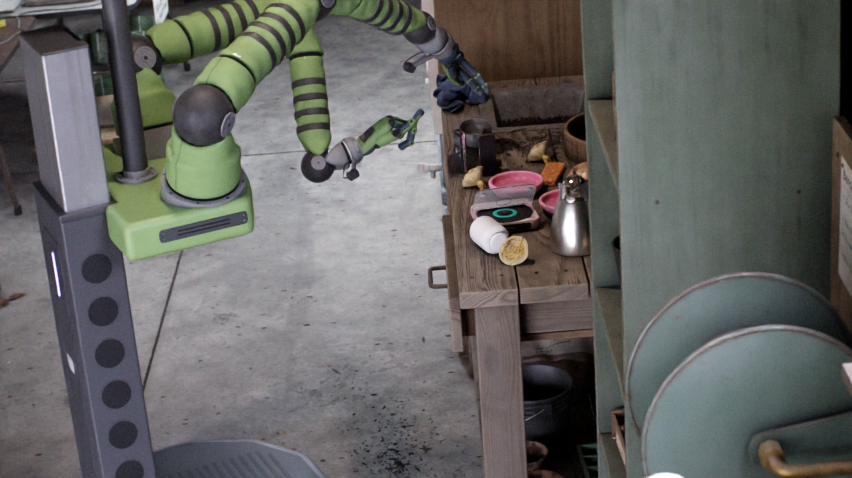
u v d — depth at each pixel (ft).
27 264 19.937
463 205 12.804
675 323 7.958
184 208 11.331
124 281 11.751
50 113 11.211
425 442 15.398
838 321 7.970
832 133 8.958
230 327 17.938
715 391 7.453
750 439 7.546
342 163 13.006
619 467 11.090
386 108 24.278
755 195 9.082
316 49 13.085
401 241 19.749
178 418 16.149
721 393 7.457
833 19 8.727
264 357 17.227
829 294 9.304
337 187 21.514
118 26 11.486
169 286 19.041
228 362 17.179
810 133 8.957
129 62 11.605
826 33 8.754
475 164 13.595
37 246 20.436
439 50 13.013
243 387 16.650
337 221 20.461
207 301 18.592
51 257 11.962
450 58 13.162
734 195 9.080
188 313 18.339
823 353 7.395
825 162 9.018
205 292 18.818
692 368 7.409
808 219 9.138
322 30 28.338
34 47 11.228
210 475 13.361
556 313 11.623
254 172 22.246
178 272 19.388
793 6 8.699
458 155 13.405
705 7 8.696
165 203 11.443
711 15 8.712
